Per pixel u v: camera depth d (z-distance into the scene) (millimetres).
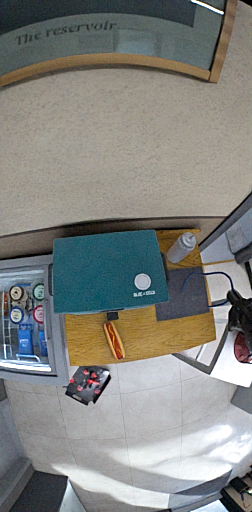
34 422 1007
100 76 153
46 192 410
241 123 208
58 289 404
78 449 899
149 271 422
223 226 680
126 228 659
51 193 418
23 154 279
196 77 138
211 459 687
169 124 250
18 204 430
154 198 491
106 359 541
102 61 117
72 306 390
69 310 386
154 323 589
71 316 597
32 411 1061
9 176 325
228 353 566
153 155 332
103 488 577
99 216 559
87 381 1162
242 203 504
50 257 737
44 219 528
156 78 155
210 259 1638
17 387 1152
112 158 336
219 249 1682
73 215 533
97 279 414
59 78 145
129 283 411
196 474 582
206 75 119
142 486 582
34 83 141
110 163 350
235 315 269
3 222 495
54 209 487
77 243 448
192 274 651
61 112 211
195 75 126
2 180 330
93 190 433
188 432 956
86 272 420
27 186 373
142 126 258
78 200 465
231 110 186
